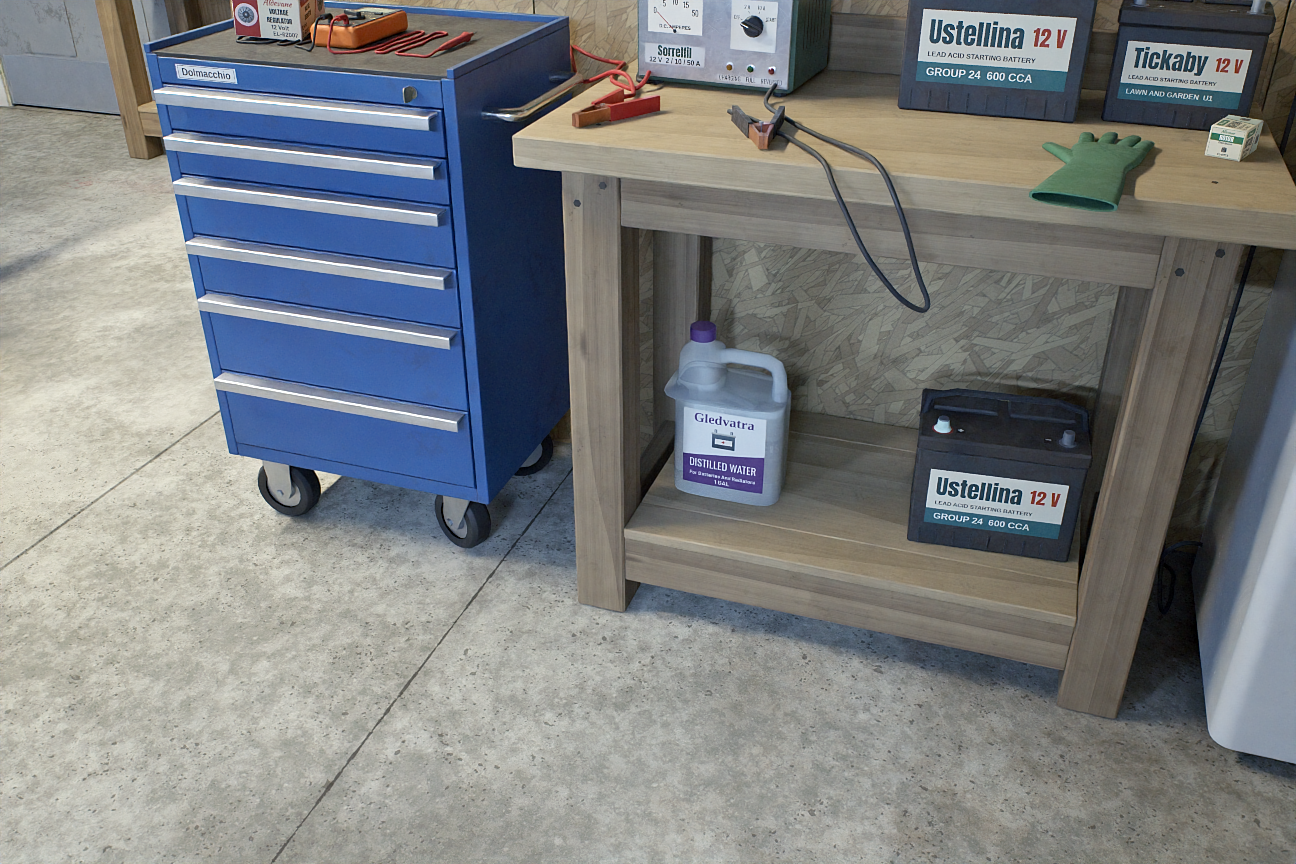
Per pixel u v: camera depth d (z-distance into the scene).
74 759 1.721
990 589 1.791
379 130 1.744
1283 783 1.687
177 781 1.684
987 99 1.678
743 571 1.897
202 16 4.519
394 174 1.737
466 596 2.062
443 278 1.799
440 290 1.846
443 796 1.661
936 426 1.818
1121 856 1.573
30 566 2.136
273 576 2.112
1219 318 1.460
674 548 1.920
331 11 2.113
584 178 1.651
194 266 1.990
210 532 2.233
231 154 1.815
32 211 3.843
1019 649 1.796
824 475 2.079
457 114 1.694
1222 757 1.731
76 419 2.618
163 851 1.575
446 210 1.773
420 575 2.116
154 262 3.450
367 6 2.122
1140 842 1.593
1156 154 1.528
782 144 1.564
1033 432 1.813
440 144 1.722
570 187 1.664
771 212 1.589
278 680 1.871
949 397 1.898
